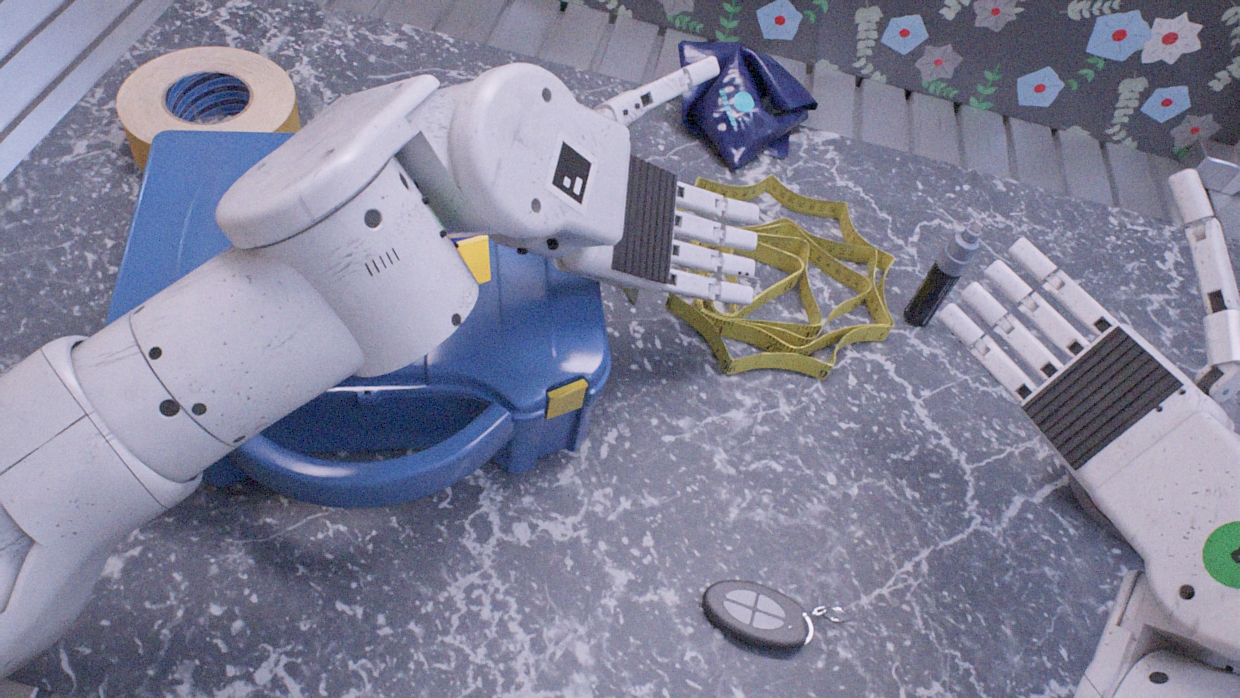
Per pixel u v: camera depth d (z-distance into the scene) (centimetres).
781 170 84.4
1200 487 39.0
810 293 72.8
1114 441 47.8
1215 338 46.4
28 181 69.4
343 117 39.6
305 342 37.7
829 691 54.8
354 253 36.6
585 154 44.2
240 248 38.0
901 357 72.4
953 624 58.8
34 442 34.8
